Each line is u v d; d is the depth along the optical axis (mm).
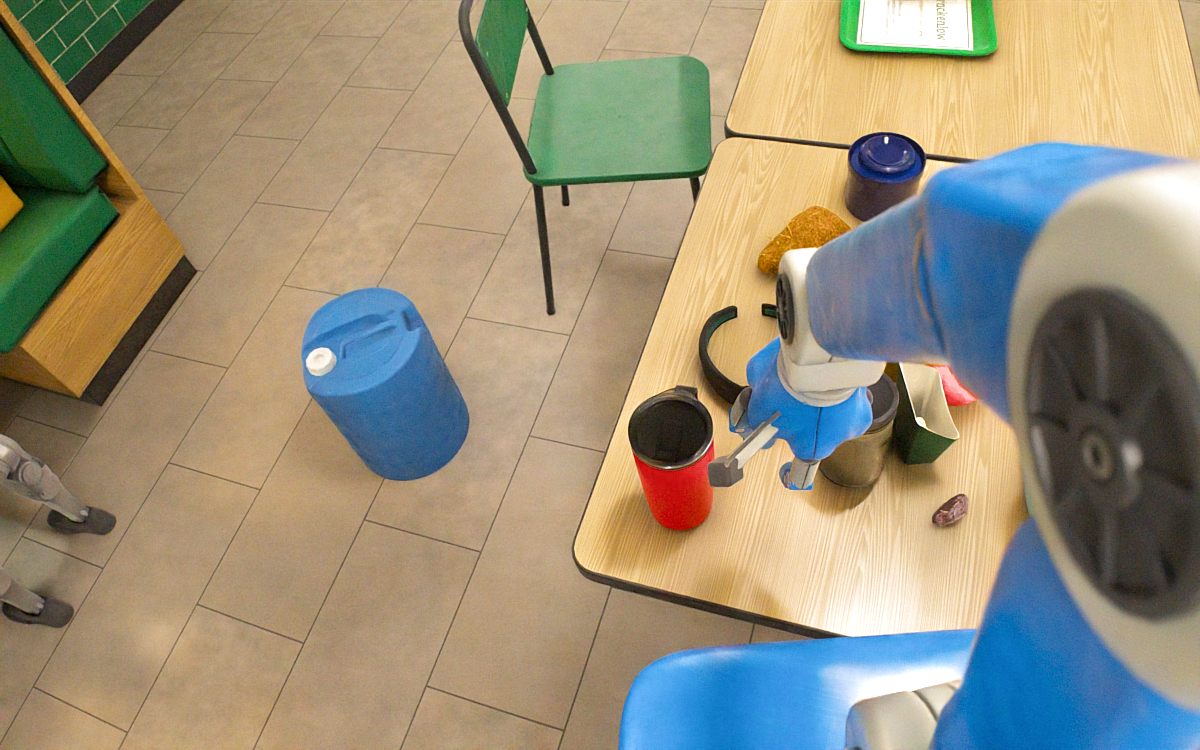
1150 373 124
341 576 1790
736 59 2667
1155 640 136
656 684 534
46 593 1860
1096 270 137
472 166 2530
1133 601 136
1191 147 1184
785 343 489
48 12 2914
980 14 1425
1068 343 148
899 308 293
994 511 906
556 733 1540
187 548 1883
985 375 221
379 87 2858
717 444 1006
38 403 2220
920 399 966
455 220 2399
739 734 505
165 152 2833
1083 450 144
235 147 2781
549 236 2307
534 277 2225
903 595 867
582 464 1873
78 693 1703
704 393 1051
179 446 2061
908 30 1428
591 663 1609
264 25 3255
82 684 1714
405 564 1788
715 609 899
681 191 2339
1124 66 1309
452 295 2228
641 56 2745
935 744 294
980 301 215
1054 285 153
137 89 3125
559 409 1968
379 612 1730
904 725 357
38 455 2110
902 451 955
